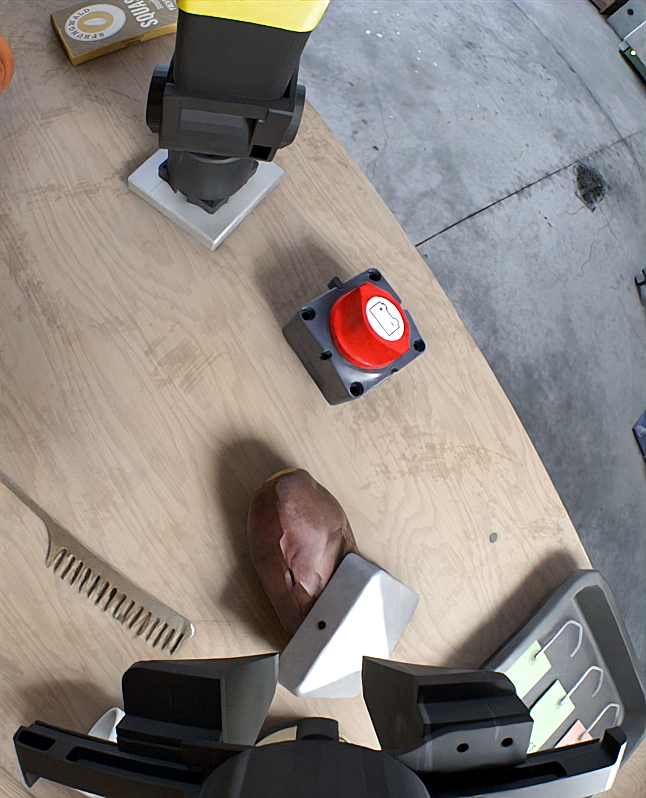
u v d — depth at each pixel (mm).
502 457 386
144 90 325
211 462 312
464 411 379
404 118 1465
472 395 383
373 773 75
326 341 297
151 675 108
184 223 313
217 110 186
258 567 281
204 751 93
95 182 306
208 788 76
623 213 1816
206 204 305
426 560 353
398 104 1468
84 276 298
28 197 289
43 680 253
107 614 276
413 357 317
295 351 339
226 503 312
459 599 358
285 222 350
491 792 85
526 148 1647
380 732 137
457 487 369
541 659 373
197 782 94
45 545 270
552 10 2001
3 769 222
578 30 2053
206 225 314
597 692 399
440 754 92
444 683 108
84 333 295
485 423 384
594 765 87
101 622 274
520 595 378
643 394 1690
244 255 336
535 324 1521
